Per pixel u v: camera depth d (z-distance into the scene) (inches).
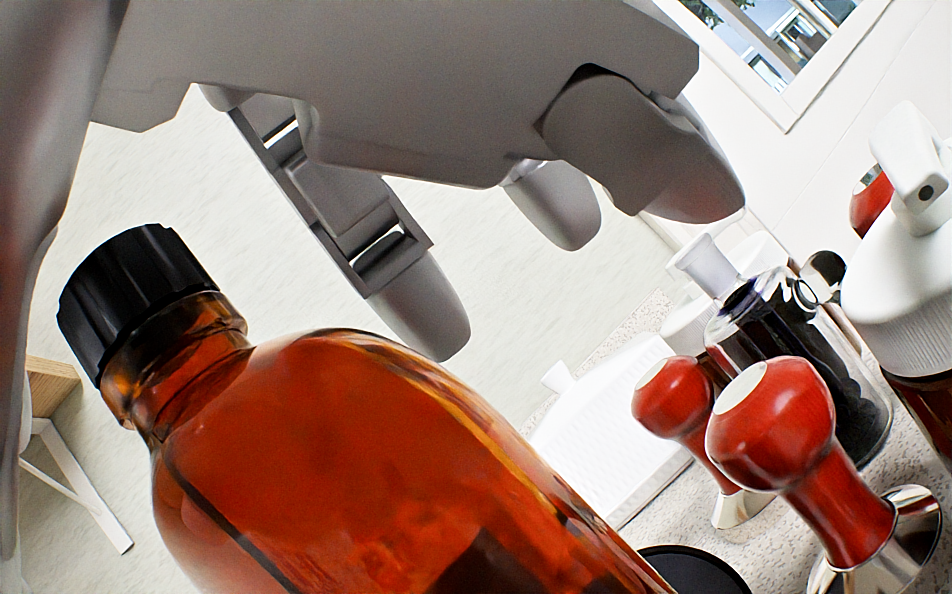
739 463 6.27
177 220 24.72
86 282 3.61
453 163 2.50
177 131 25.54
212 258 24.50
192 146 25.44
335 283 24.66
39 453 22.11
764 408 6.12
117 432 22.71
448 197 25.70
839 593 6.15
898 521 6.04
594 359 23.96
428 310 7.14
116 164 25.04
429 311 7.15
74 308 3.62
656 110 2.50
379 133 2.11
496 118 2.25
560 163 7.45
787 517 9.96
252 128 6.18
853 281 5.93
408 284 7.02
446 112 2.14
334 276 24.71
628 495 15.98
